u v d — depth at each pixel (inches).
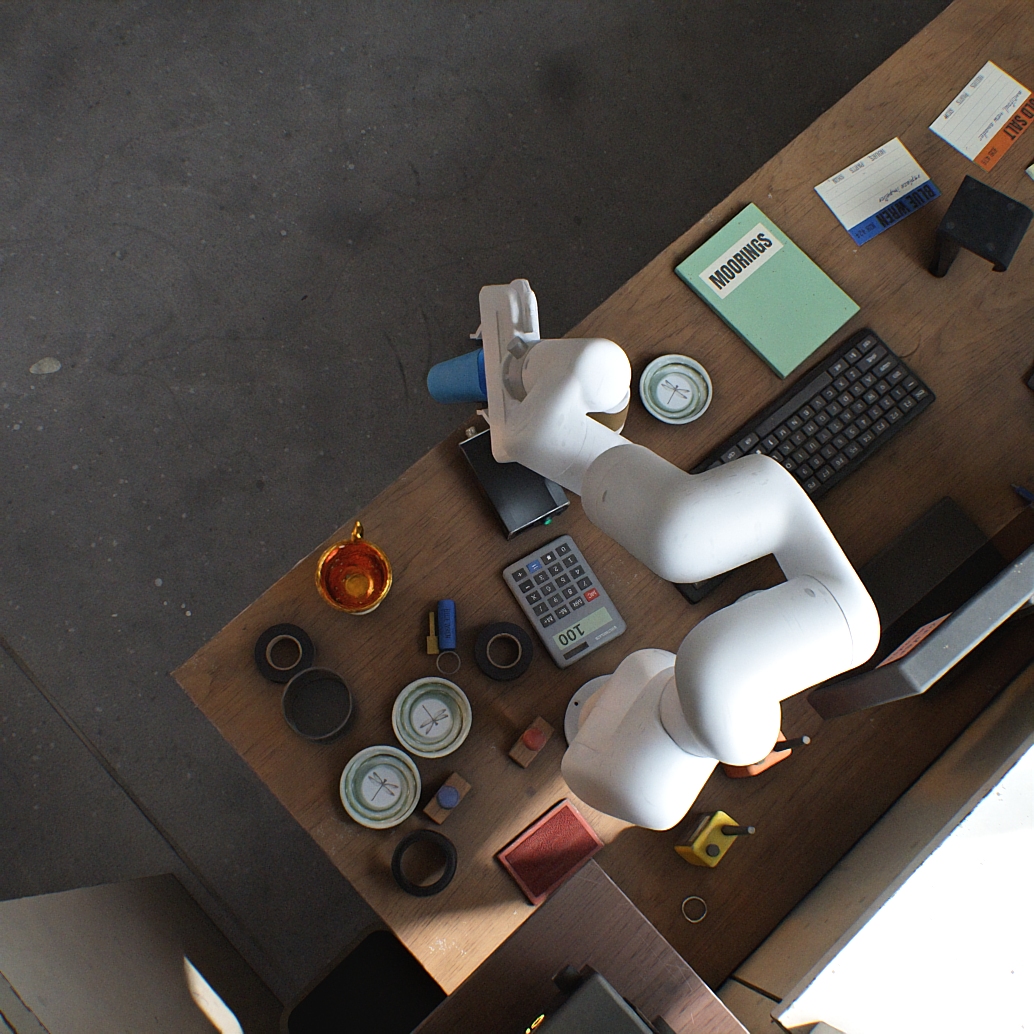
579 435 48.29
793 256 66.72
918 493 64.37
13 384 93.11
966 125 69.93
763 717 40.20
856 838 59.78
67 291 95.21
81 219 96.76
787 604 38.42
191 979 68.13
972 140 69.71
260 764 58.99
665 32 104.12
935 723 61.41
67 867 84.79
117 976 57.38
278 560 90.96
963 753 58.39
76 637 88.70
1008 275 67.83
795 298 66.11
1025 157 69.74
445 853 56.72
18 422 92.40
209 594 90.04
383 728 59.75
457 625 61.21
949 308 67.12
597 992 38.61
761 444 63.85
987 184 69.17
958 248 66.59
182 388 93.81
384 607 61.22
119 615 89.27
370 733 59.65
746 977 55.91
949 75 70.79
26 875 84.51
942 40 71.35
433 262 97.62
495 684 60.60
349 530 62.08
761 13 105.15
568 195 99.79
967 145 69.61
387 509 62.47
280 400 94.04
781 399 64.66
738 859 59.20
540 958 41.90
